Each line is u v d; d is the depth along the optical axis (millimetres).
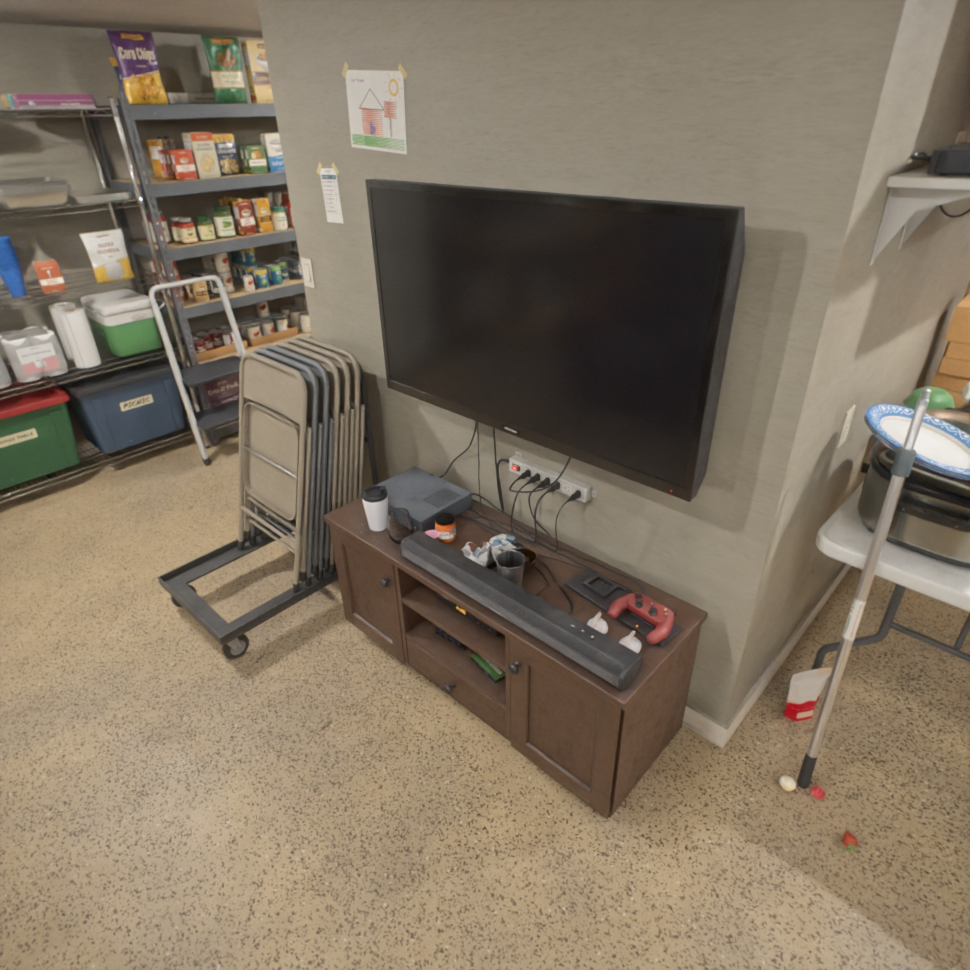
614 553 2046
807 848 1762
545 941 1581
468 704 2065
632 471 1609
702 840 1786
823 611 2564
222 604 2683
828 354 1475
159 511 3322
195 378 3578
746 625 1802
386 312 2048
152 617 2625
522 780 1953
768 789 1912
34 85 3162
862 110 1185
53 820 1885
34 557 3002
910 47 1186
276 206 3831
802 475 1676
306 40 2113
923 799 1878
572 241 1476
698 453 1464
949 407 2042
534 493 2197
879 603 2597
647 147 1479
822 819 1831
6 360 3208
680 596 1927
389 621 2222
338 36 2009
